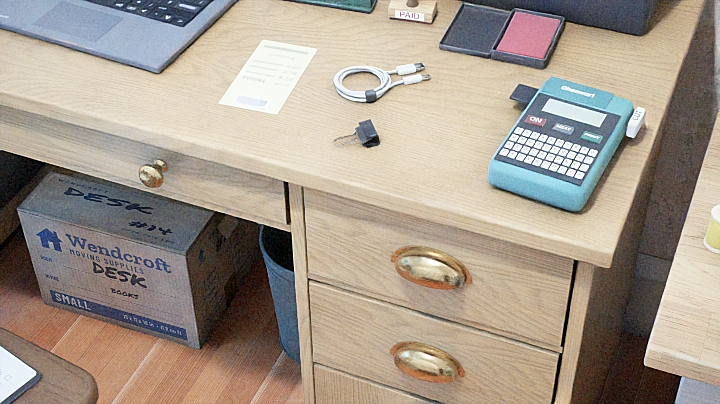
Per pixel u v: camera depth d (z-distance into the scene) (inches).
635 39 59.03
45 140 58.59
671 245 77.47
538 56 56.94
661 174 74.08
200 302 80.18
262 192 54.49
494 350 55.02
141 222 78.13
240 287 86.98
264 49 58.58
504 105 54.77
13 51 58.67
